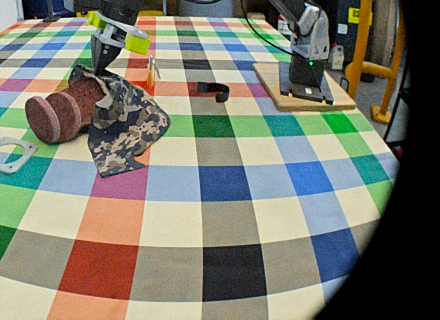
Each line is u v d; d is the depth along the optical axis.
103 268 0.258
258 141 0.402
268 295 0.181
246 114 0.475
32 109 0.466
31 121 0.482
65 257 0.275
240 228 0.269
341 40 2.172
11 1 1.256
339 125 0.382
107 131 0.458
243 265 0.224
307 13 0.425
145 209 0.326
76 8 0.420
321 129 0.387
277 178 0.322
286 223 0.253
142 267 0.253
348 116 0.396
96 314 0.209
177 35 0.927
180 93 0.576
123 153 0.420
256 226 0.264
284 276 0.193
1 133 0.509
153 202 0.334
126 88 0.465
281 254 0.218
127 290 0.230
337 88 0.471
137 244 0.281
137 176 0.381
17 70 0.775
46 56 0.852
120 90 0.453
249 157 0.374
